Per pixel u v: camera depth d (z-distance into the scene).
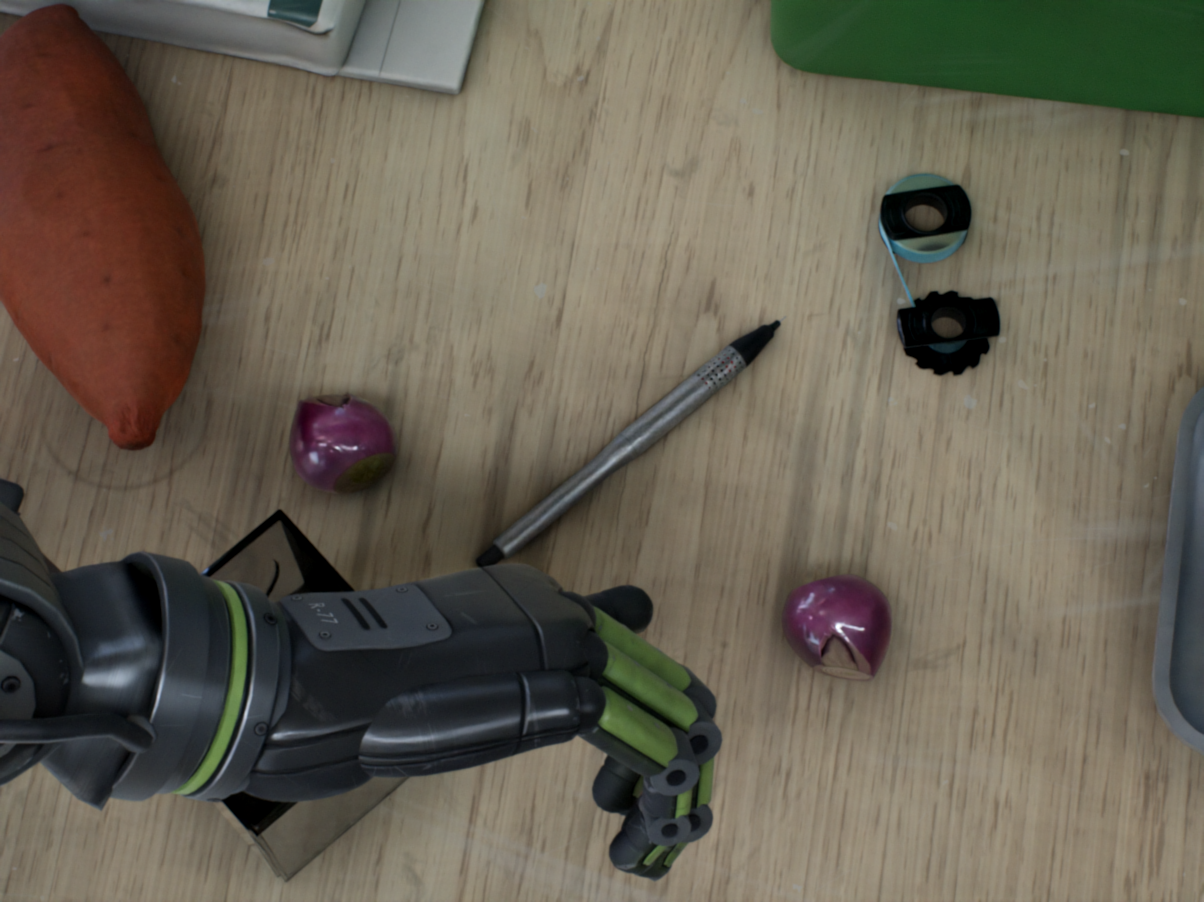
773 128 1.048
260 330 1.027
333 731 0.745
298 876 0.959
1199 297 1.021
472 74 1.059
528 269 1.032
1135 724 0.969
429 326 1.025
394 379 1.019
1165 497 0.996
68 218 0.968
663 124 1.050
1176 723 0.938
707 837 0.960
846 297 1.025
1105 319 1.019
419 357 1.021
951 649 0.979
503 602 0.787
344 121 1.054
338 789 0.754
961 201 1.024
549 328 1.024
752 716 0.973
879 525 0.995
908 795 0.963
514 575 0.805
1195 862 0.952
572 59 1.060
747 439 1.007
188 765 0.735
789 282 1.027
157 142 1.053
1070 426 1.006
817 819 0.961
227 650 0.734
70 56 1.003
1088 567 0.988
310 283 1.032
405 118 1.054
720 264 1.030
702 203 1.039
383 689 0.753
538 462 1.007
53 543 1.001
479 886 0.956
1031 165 1.040
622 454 0.996
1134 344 1.015
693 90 1.054
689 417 1.011
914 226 1.033
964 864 0.954
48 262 0.966
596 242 1.035
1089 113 1.047
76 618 0.732
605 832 0.961
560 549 0.995
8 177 0.981
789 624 0.958
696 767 0.783
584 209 1.039
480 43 1.063
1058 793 0.961
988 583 0.987
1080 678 0.975
